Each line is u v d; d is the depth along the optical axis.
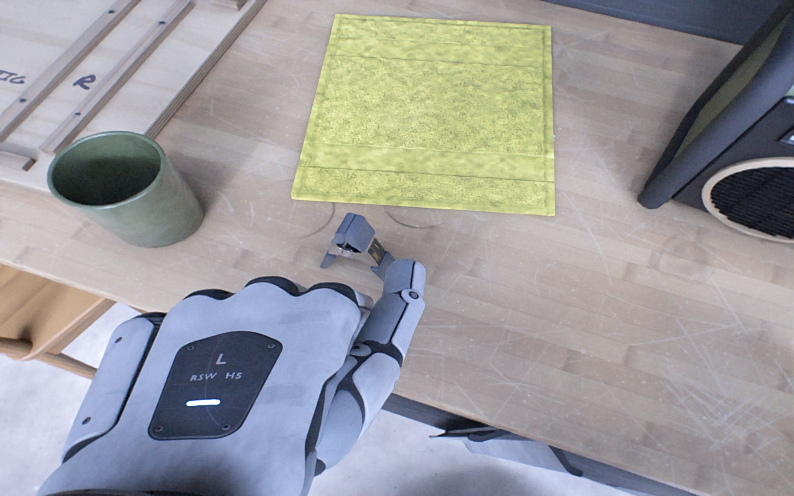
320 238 0.473
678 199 0.459
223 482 0.120
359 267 0.461
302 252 0.467
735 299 0.450
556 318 0.441
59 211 0.484
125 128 0.505
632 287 0.454
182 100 0.537
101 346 1.368
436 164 0.504
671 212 0.488
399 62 0.564
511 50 0.573
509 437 0.652
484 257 0.466
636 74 0.564
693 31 0.585
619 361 0.425
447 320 0.440
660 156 0.516
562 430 0.401
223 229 0.477
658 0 0.564
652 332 0.436
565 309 0.445
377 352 0.179
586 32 0.592
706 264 0.464
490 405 0.409
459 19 0.600
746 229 0.449
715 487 0.385
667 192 0.444
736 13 0.550
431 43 0.577
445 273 0.459
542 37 0.581
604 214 0.486
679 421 0.405
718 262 0.465
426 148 0.513
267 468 0.123
